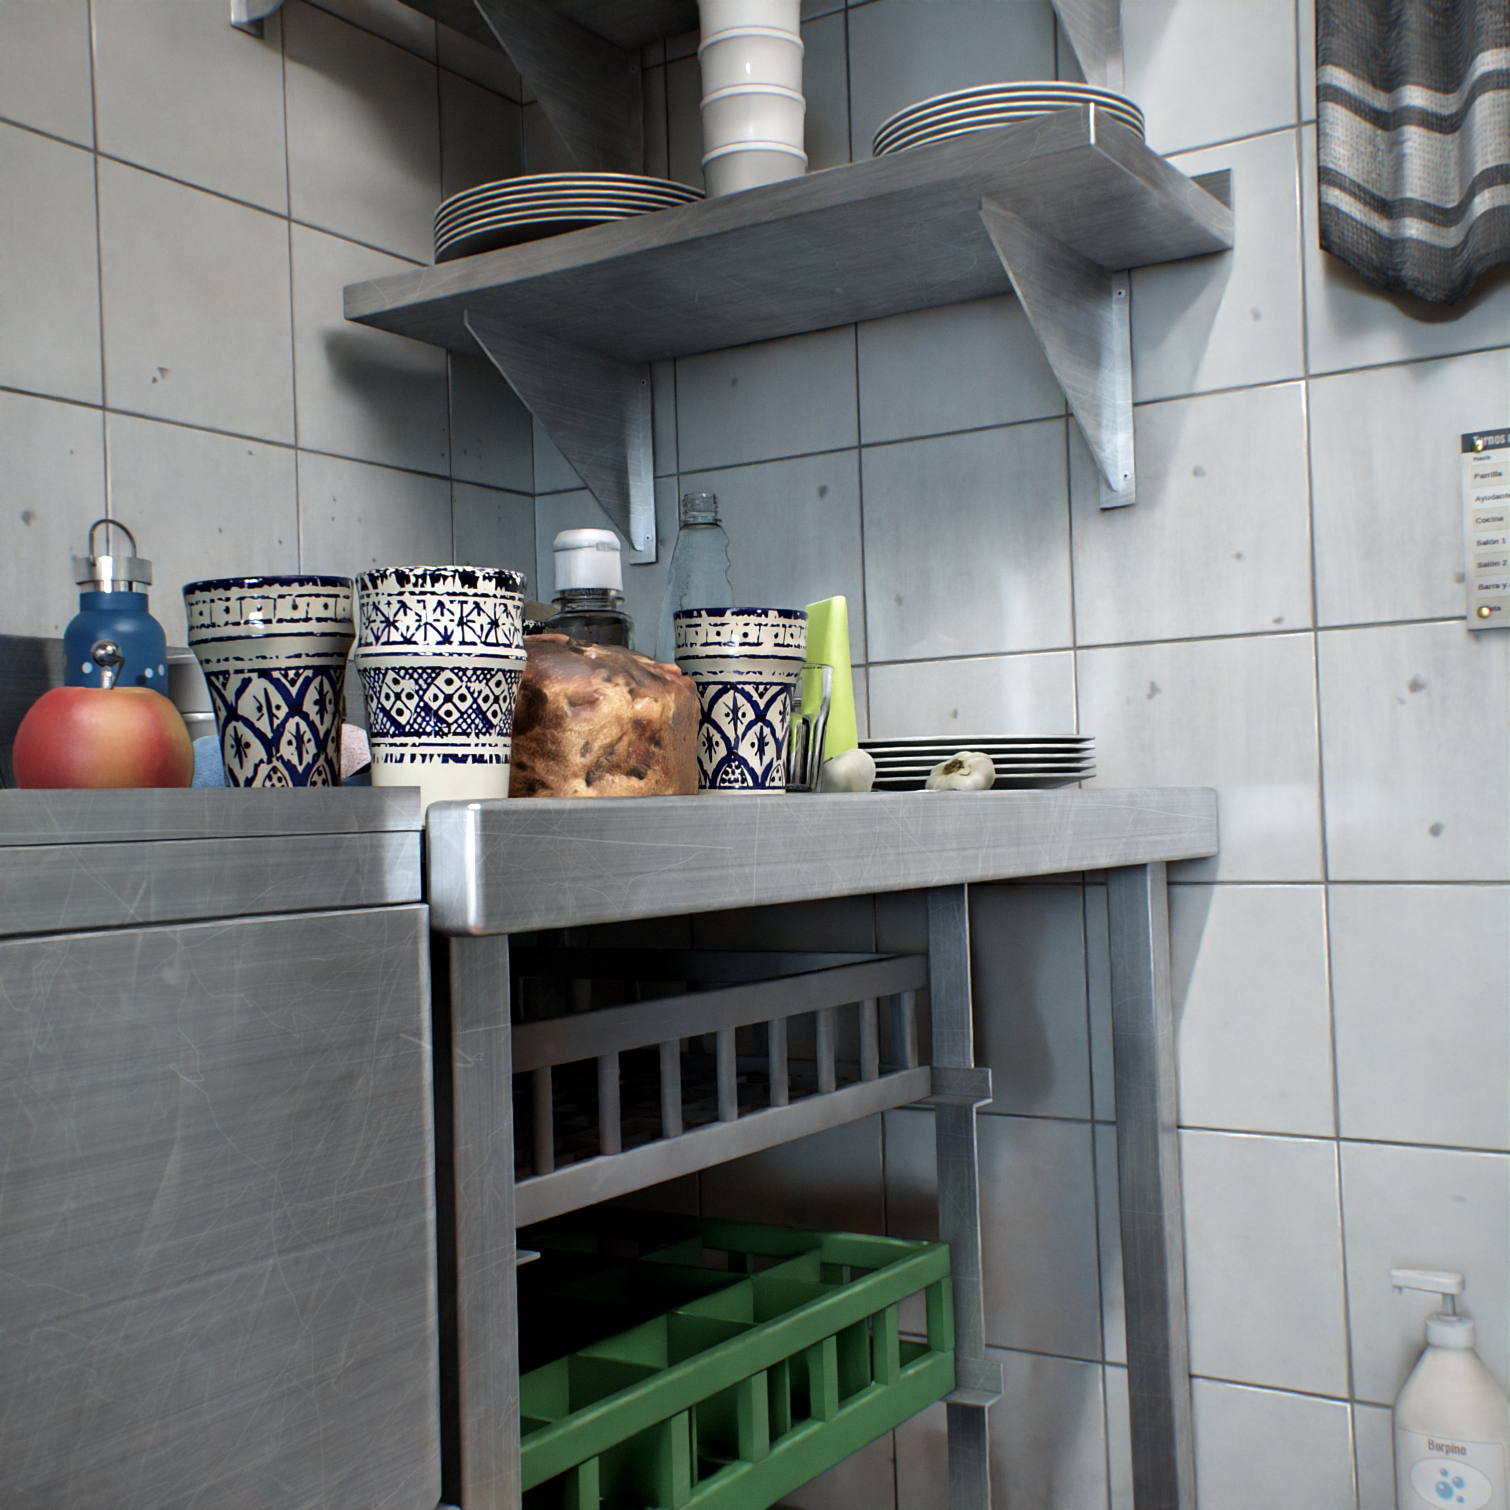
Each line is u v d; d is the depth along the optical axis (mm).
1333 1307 1488
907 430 1697
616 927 1870
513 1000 1492
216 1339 649
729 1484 1052
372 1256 713
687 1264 1372
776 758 1081
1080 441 1606
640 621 1857
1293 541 1508
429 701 846
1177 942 1557
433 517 1800
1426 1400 1365
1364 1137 1476
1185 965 1553
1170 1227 1496
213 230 1585
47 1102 595
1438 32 1410
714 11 1474
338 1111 700
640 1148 1013
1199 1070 1547
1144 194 1382
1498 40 1366
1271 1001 1515
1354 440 1483
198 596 874
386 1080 722
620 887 837
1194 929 1549
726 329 1723
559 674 939
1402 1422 1372
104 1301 611
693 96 1826
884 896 1706
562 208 1557
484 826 761
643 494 1839
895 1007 1306
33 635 1419
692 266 1523
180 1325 636
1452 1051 1441
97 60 1495
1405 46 1403
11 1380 582
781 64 1469
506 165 1916
